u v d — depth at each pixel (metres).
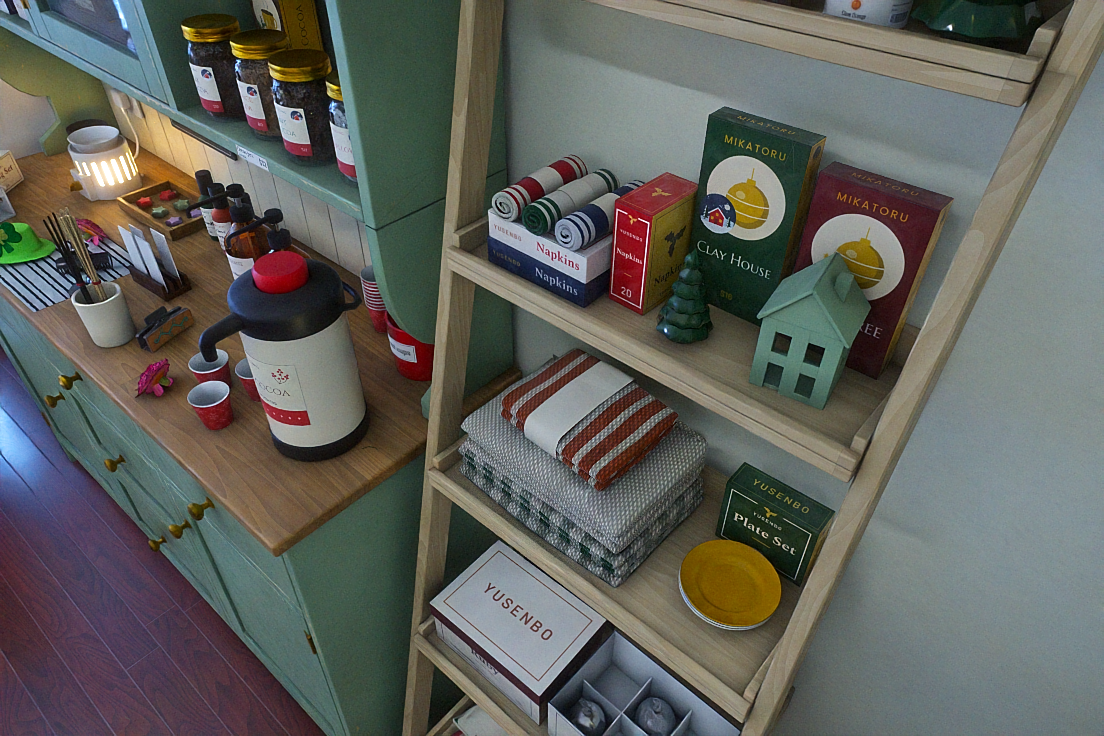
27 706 1.722
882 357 0.752
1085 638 0.836
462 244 0.931
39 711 1.713
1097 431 0.719
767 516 0.951
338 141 0.931
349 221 1.407
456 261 0.927
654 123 0.880
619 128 0.917
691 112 0.840
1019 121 0.528
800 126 0.765
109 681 1.763
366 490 1.101
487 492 1.076
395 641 1.375
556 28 0.908
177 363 1.287
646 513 0.941
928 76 0.545
